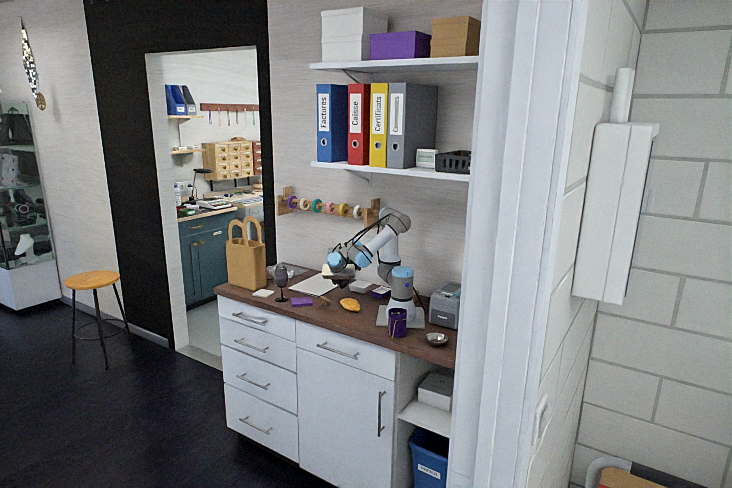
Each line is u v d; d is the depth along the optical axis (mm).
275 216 2661
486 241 810
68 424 2687
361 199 2322
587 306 1536
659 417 1807
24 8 3595
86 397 2937
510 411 857
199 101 4511
